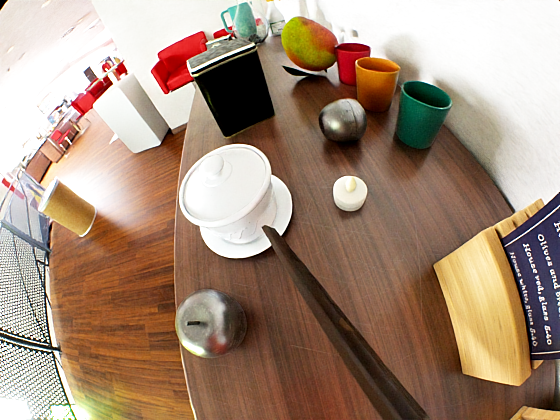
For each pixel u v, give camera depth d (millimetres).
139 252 1375
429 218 195
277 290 194
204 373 163
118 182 1938
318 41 291
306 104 334
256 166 181
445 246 176
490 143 185
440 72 220
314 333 168
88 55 6058
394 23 247
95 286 1308
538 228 57
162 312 1108
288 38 293
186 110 1903
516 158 146
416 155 238
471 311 111
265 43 613
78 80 5853
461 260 125
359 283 182
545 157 97
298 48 303
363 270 187
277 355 164
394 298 167
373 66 398
